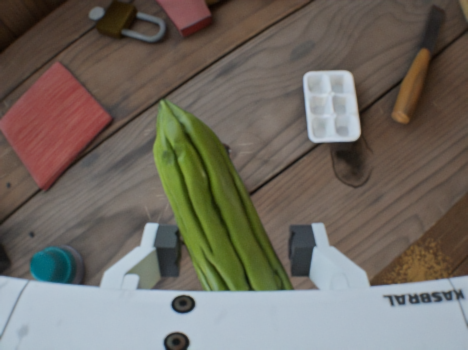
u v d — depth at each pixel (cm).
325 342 11.2
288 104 54.8
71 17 61.4
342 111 53.5
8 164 55.9
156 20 58.0
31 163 54.7
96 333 11.3
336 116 51.0
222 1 59.7
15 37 71.0
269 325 11.8
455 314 11.6
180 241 18.0
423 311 11.9
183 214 16.1
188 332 11.5
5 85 59.4
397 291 12.8
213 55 57.4
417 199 50.4
